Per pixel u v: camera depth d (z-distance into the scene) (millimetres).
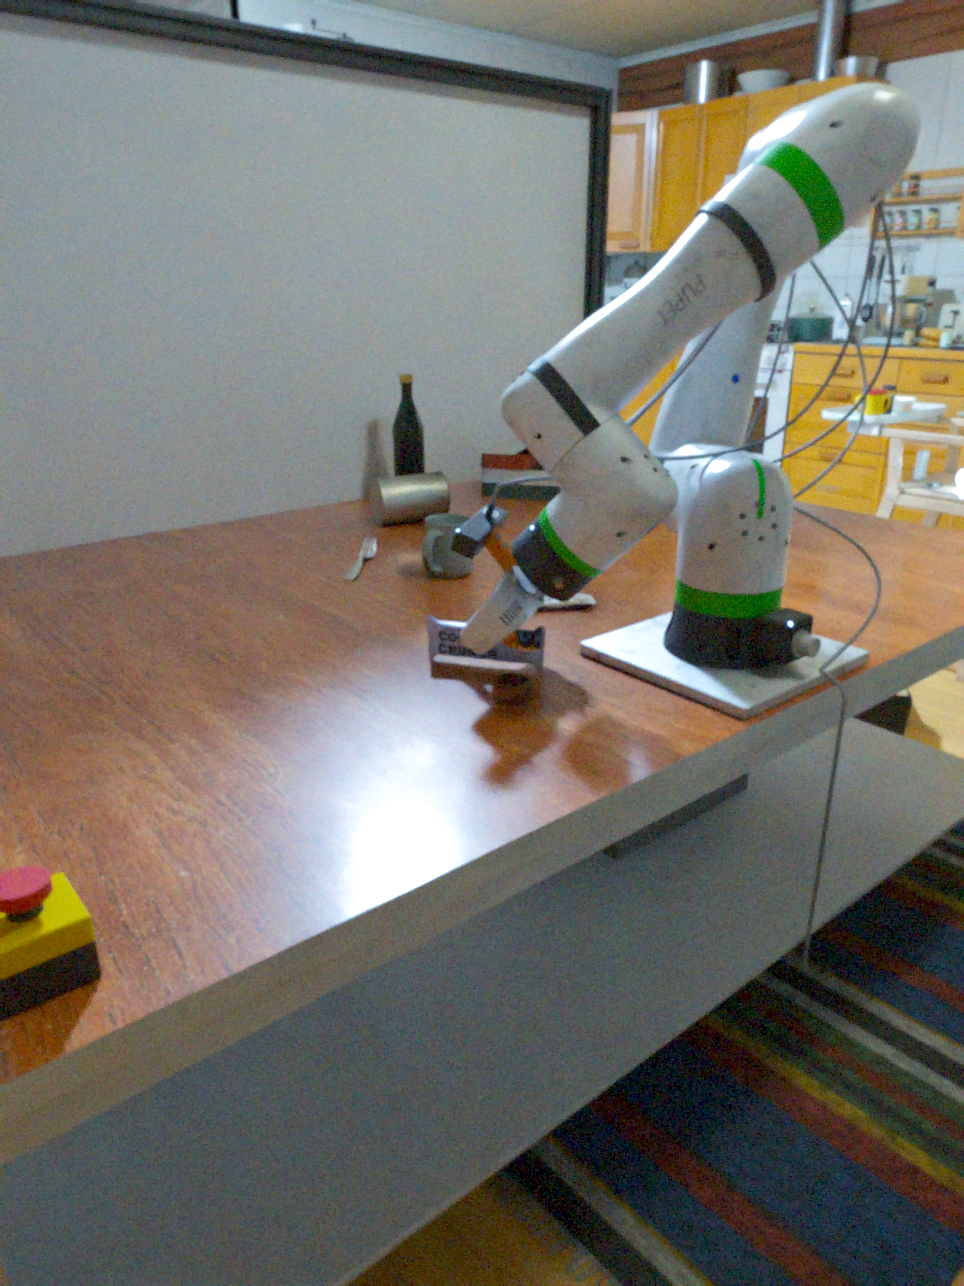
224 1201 989
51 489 1691
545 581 1057
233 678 1146
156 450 1793
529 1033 1210
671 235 5194
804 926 1410
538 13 4585
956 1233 1184
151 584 1515
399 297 2040
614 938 1386
